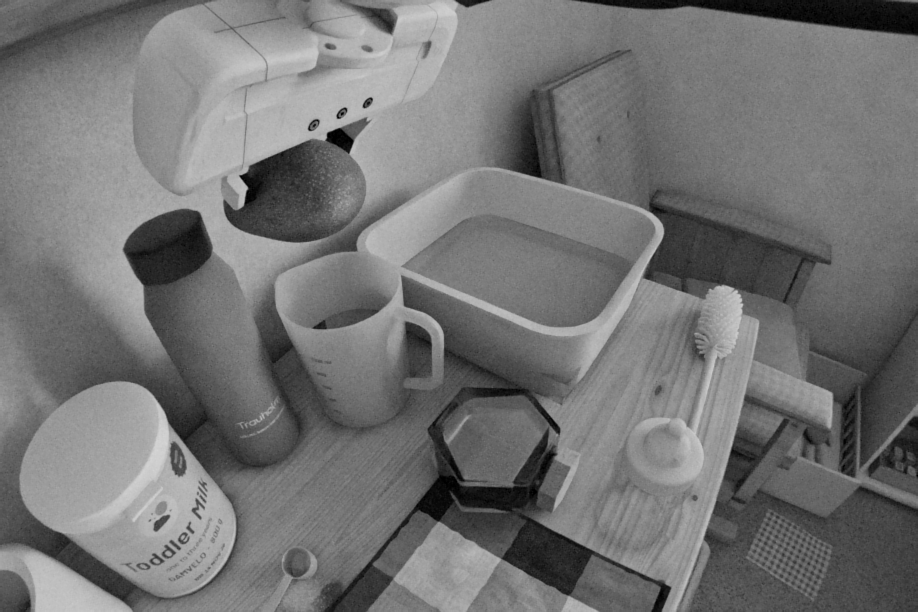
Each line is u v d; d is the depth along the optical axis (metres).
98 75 0.310
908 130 0.859
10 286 0.305
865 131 0.941
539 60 0.926
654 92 1.258
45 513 0.246
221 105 0.172
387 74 0.257
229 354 0.365
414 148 0.701
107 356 0.405
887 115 0.879
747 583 1.027
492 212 0.731
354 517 0.418
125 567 0.297
